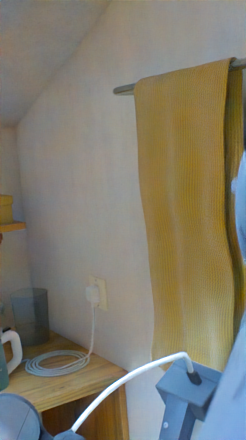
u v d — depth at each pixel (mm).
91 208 1513
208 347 1005
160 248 1069
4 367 1411
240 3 978
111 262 1464
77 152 1536
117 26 1298
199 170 965
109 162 1406
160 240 1065
